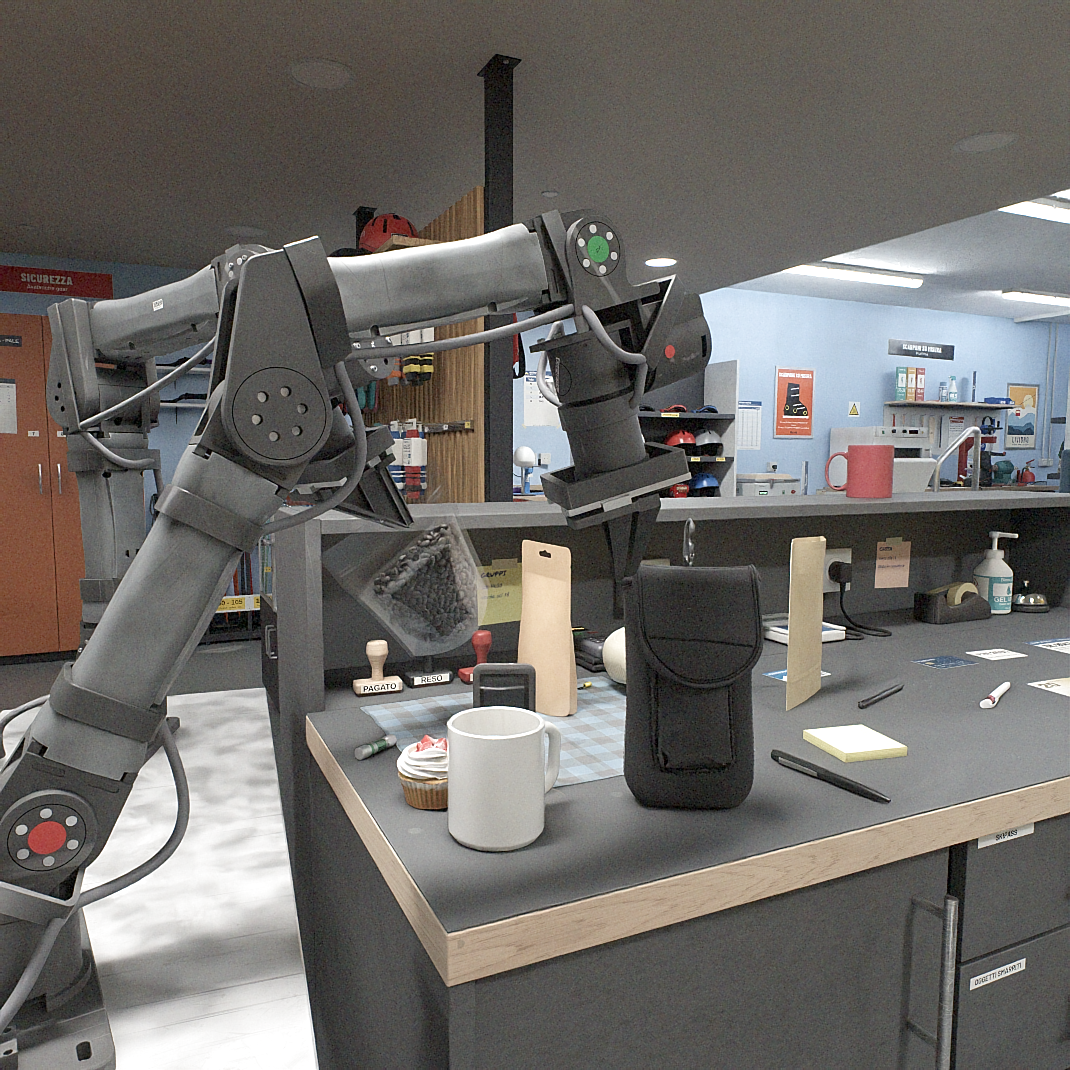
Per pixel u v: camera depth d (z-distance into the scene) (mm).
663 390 6847
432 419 2980
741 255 4894
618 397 610
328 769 906
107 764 468
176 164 3380
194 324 764
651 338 606
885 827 727
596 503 620
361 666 1253
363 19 2251
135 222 4228
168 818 734
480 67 2528
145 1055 445
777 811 746
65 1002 472
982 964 852
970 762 866
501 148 2530
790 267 5204
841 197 3793
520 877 628
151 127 2999
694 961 690
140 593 474
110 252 4858
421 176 3518
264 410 480
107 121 2946
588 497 618
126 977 511
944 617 1572
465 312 560
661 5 2178
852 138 3088
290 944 546
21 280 4903
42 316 4581
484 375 2583
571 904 596
